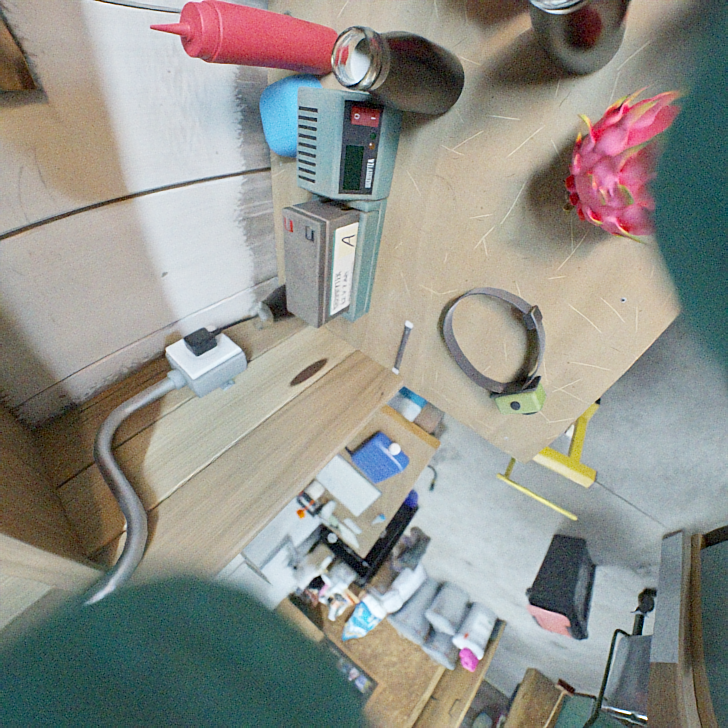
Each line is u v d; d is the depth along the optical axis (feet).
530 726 8.834
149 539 0.969
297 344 1.784
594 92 0.613
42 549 0.600
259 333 1.809
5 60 0.539
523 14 0.594
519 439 1.399
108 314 1.224
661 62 0.489
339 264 1.229
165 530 1.001
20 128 0.658
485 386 1.266
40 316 0.989
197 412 1.369
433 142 0.952
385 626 11.283
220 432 1.316
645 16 0.463
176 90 0.955
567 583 4.528
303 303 1.319
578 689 8.975
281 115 1.093
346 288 1.373
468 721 14.950
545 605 4.431
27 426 1.115
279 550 5.538
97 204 0.988
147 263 1.258
